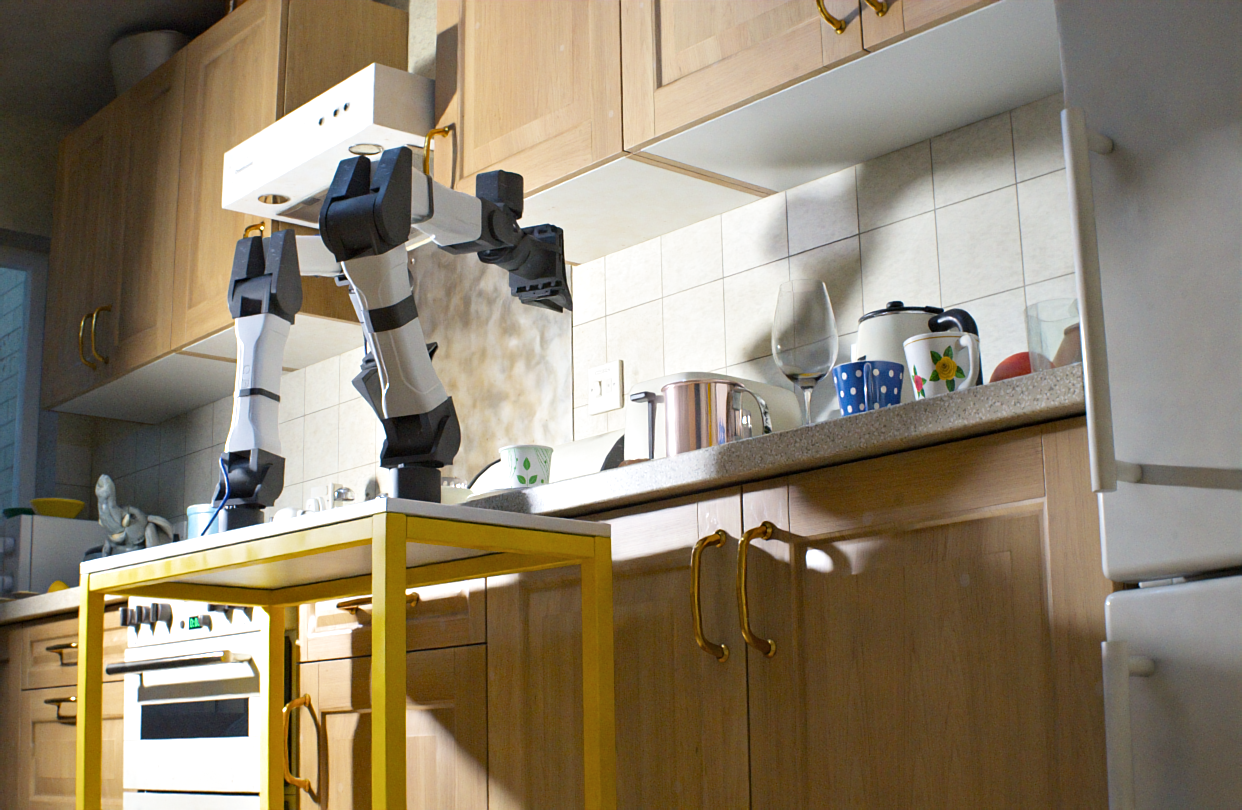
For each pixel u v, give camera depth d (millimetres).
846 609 1769
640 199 2768
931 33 2148
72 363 4105
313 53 3509
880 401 1862
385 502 1778
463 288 3388
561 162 2664
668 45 2509
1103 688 1517
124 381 3931
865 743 1725
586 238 2963
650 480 1975
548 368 3145
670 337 2905
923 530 1713
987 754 1607
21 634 3483
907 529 1727
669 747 1944
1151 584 1500
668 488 1954
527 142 2752
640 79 2541
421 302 3497
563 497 2093
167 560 2116
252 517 2279
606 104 2596
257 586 2443
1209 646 1377
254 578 2346
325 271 2520
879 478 1756
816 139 2515
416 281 3522
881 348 2169
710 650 1879
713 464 1899
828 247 2650
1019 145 2388
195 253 3640
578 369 3084
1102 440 1418
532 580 2174
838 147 2549
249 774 2598
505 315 3268
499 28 2847
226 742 2665
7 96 4602
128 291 3878
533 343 3189
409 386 2000
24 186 4704
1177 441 1427
